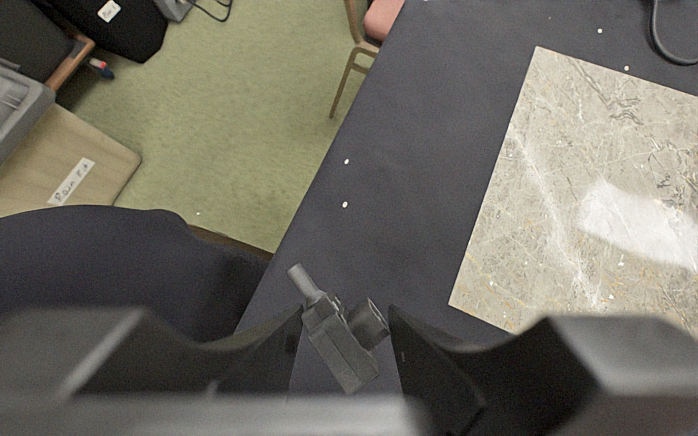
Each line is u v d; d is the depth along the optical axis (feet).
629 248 0.941
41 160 2.672
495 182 1.015
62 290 0.697
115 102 4.029
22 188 2.623
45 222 0.686
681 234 0.949
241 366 0.212
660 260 0.929
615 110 1.079
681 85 1.103
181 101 4.004
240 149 3.778
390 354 0.878
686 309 0.887
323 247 0.965
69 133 2.800
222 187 3.641
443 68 1.152
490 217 0.982
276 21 4.342
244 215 3.533
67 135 2.791
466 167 1.036
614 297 0.902
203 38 4.292
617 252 0.939
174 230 0.978
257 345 0.246
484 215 0.984
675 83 1.106
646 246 0.942
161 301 0.966
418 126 1.085
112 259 0.781
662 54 1.131
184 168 3.726
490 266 0.938
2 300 0.606
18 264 0.623
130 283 0.840
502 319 0.894
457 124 1.084
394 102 1.108
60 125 2.689
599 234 0.956
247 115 3.914
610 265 0.929
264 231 3.472
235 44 4.246
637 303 0.896
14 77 2.417
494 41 1.182
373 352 0.466
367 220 0.991
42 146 2.617
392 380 0.859
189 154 3.779
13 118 2.311
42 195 2.807
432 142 1.066
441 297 0.919
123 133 3.891
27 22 3.127
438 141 1.067
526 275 0.927
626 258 0.933
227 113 3.931
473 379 0.180
